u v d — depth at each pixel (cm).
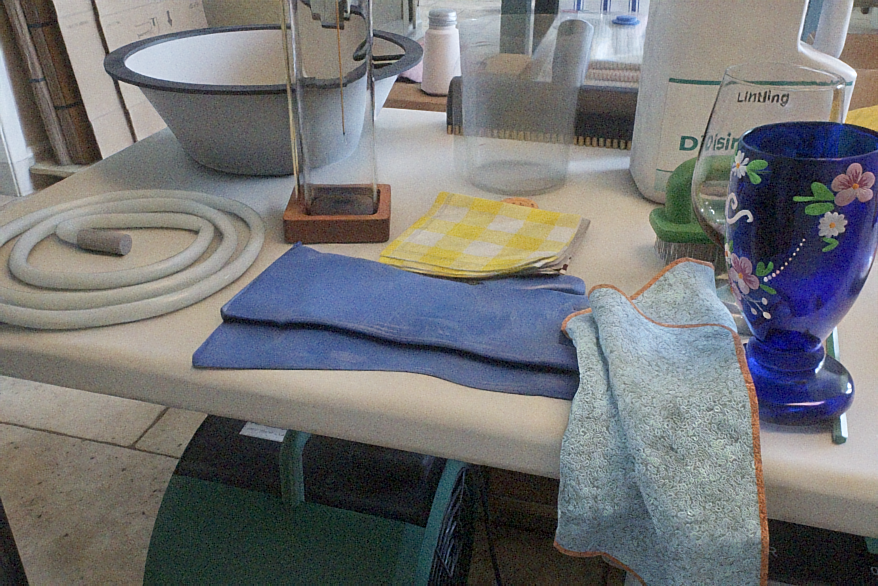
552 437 43.7
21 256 59.5
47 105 260.7
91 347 50.8
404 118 95.8
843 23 67.3
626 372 42.5
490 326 50.0
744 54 64.4
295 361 48.5
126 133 277.7
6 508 140.0
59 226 63.8
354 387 46.9
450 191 74.6
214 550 84.1
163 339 51.3
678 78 66.1
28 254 61.4
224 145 74.2
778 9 62.6
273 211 70.2
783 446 42.2
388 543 81.2
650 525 44.0
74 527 136.1
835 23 67.3
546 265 56.7
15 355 52.1
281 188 75.1
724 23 63.4
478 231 63.3
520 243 61.4
